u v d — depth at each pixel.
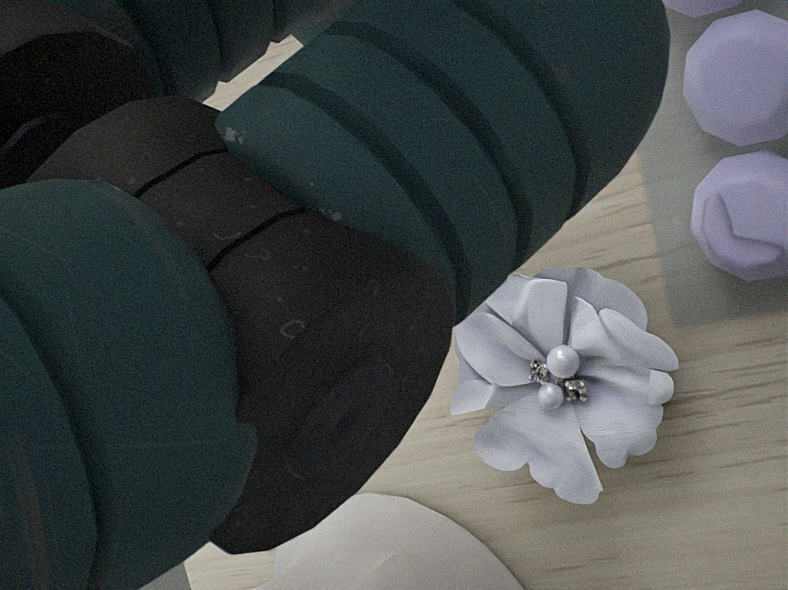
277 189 0.092
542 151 0.097
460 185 0.094
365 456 0.100
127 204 0.083
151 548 0.081
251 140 0.093
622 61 0.100
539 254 0.285
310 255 0.086
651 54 0.103
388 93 0.093
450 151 0.093
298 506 0.096
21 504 0.071
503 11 0.097
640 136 0.108
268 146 0.092
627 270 0.277
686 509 0.282
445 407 0.304
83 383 0.074
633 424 0.267
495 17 0.097
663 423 0.280
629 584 0.292
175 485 0.079
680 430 0.279
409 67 0.095
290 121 0.093
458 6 0.097
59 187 0.084
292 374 0.084
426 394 0.102
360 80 0.094
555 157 0.098
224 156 0.093
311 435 0.090
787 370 0.265
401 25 0.097
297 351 0.083
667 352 0.260
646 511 0.286
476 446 0.283
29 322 0.075
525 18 0.097
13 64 0.101
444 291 0.094
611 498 0.289
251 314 0.083
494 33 0.096
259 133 0.093
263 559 0.338
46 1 0.107
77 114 0.109
